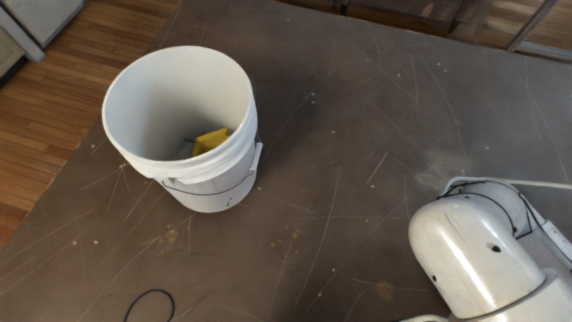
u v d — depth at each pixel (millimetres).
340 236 862
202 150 882
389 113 1057
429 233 346
